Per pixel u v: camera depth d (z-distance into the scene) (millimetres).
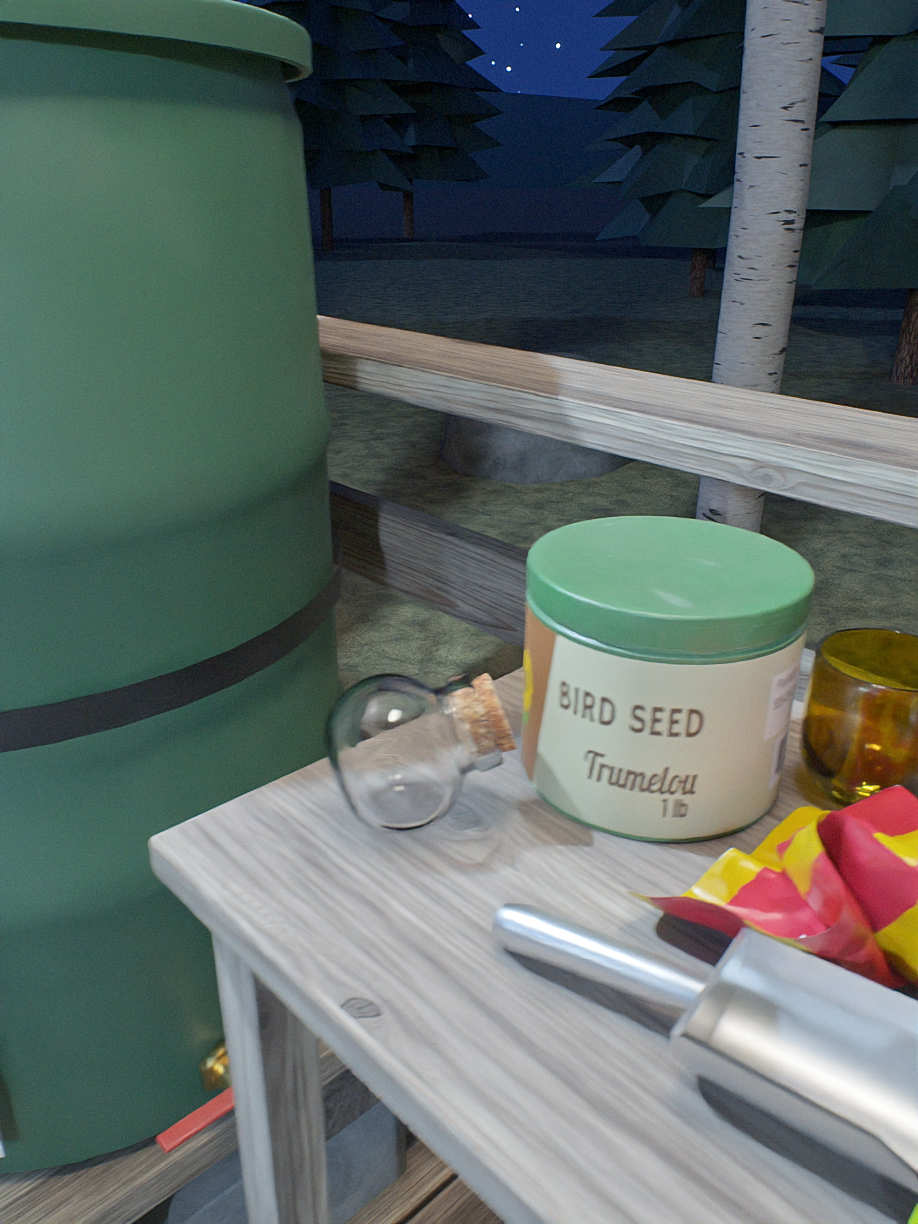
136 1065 816
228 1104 801
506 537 3344
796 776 573
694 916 434
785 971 397
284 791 555
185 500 667
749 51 2749
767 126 2770
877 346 7151
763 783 520
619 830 517
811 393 5591
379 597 2864
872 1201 336
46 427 600
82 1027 776
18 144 546
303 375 775
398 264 13210
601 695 491
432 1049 393
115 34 574
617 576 508
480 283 11019
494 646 2574
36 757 673
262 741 800
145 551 664
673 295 10067
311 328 796
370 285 10739
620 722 492
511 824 529
